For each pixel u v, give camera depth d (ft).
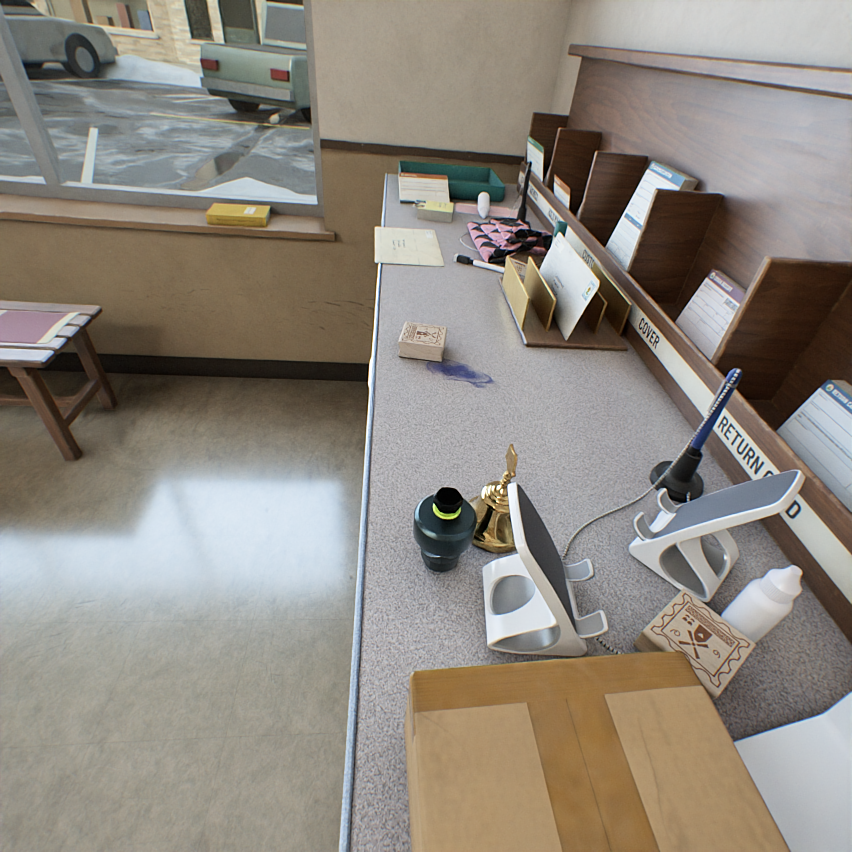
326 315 6.947
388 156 5.684
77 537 5.044
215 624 4.468
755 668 1.303
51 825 3.296
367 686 1.180
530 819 0.770
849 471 1.688
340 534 5.393
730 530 1.684
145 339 6.988
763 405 2.146
